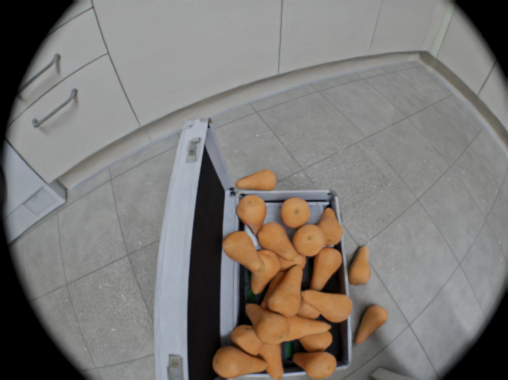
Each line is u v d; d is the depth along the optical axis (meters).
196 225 0.372
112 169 0.766
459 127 0.933
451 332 0.462
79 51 0.359
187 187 0.319
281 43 0.683
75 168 0.667
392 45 0.930
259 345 0.390
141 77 0.535
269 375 0.385
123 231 0.649
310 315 0.454
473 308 0.487
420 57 1.221
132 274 0.582
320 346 0.414
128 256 0.609
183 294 0.245
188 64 0.588
